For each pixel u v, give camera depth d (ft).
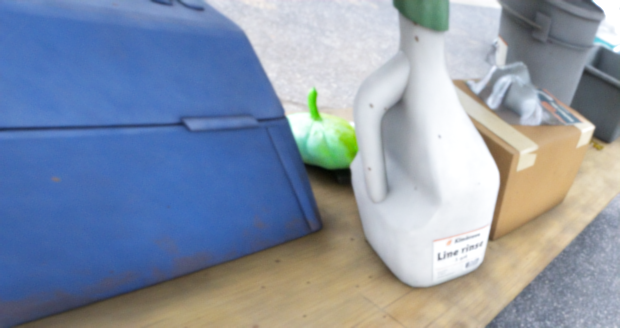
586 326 2.721
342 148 1.515
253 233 1.167
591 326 2.738
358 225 1.469
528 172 1.496
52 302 0.924
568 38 2.120
